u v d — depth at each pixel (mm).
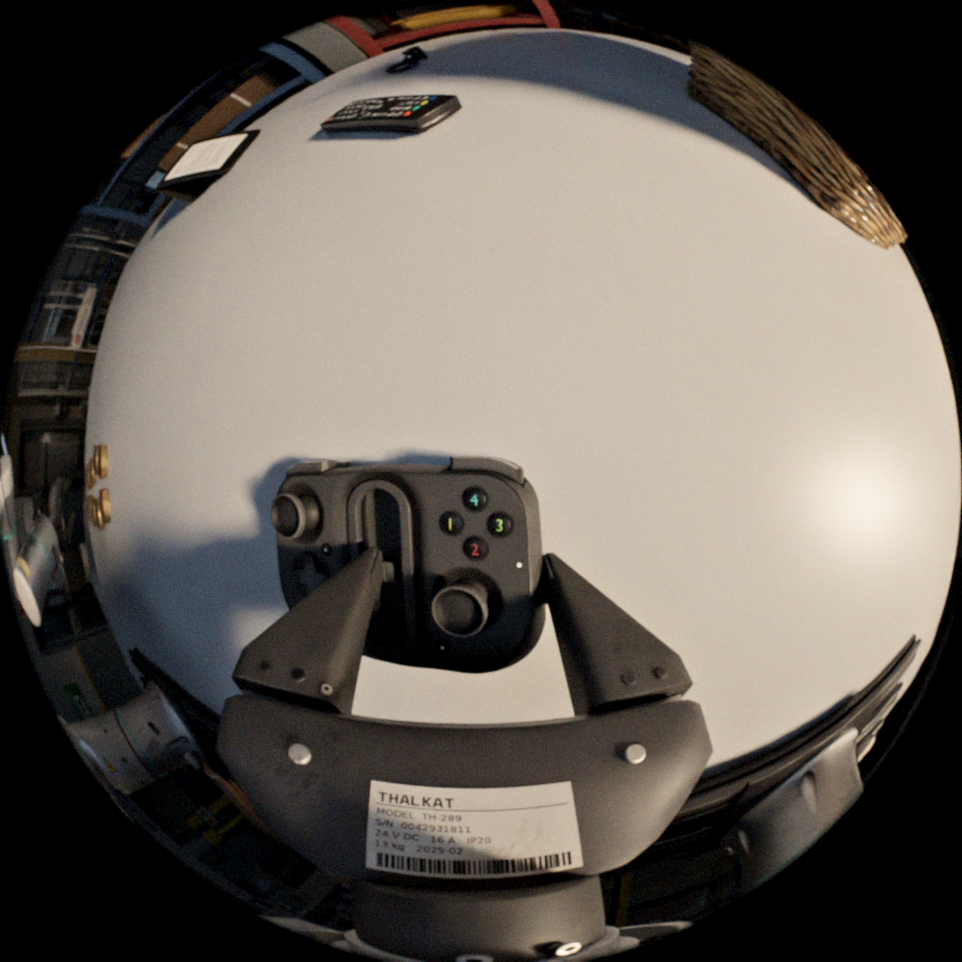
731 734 135
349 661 91
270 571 200
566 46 109
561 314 152
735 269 127
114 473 297
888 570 98
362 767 54
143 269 302
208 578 222
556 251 150
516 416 159
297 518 142
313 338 183
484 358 161
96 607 1916
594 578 155
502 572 131
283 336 189
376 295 173
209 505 214
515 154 149
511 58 133
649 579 149
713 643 141
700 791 127
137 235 1556
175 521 233
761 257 120
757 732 130
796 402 125
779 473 130
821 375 118
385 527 155
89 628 1265
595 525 154
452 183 160
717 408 137
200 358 215
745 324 129
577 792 51
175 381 228
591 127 134
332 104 186
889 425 97
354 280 176
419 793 50
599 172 139
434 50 149
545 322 154
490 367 161
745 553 136
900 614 84
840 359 111
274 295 192
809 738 103
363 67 177
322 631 94
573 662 100
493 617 135
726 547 139
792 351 122
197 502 219
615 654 94
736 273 127
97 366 383
